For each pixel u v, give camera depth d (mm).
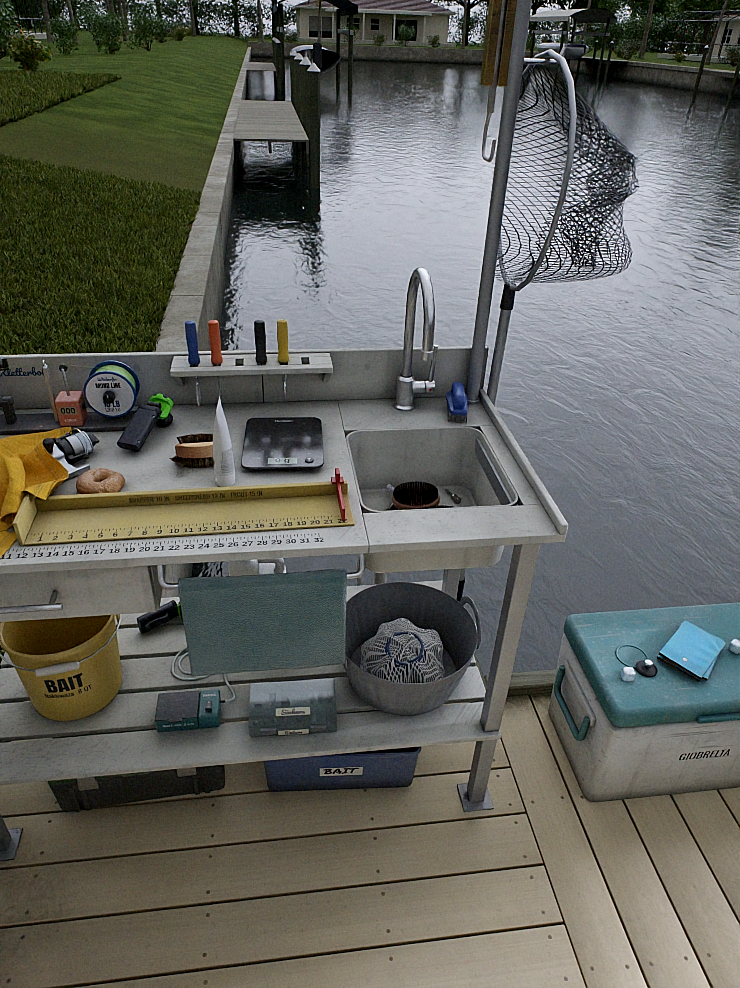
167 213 7412
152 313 5102
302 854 1687
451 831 1747
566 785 1871
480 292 1579
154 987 1445
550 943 1539
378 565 1414
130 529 1248
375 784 1826
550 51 1323
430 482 1689
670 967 1507
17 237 5865
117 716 1649
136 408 1648
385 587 1845
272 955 1501
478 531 1285
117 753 1566
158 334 4773
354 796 1818
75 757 1554
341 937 1536
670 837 1753
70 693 1577
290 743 1602
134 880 1623
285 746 1595
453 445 1644
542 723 2031
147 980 1455
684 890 1645
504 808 1804
